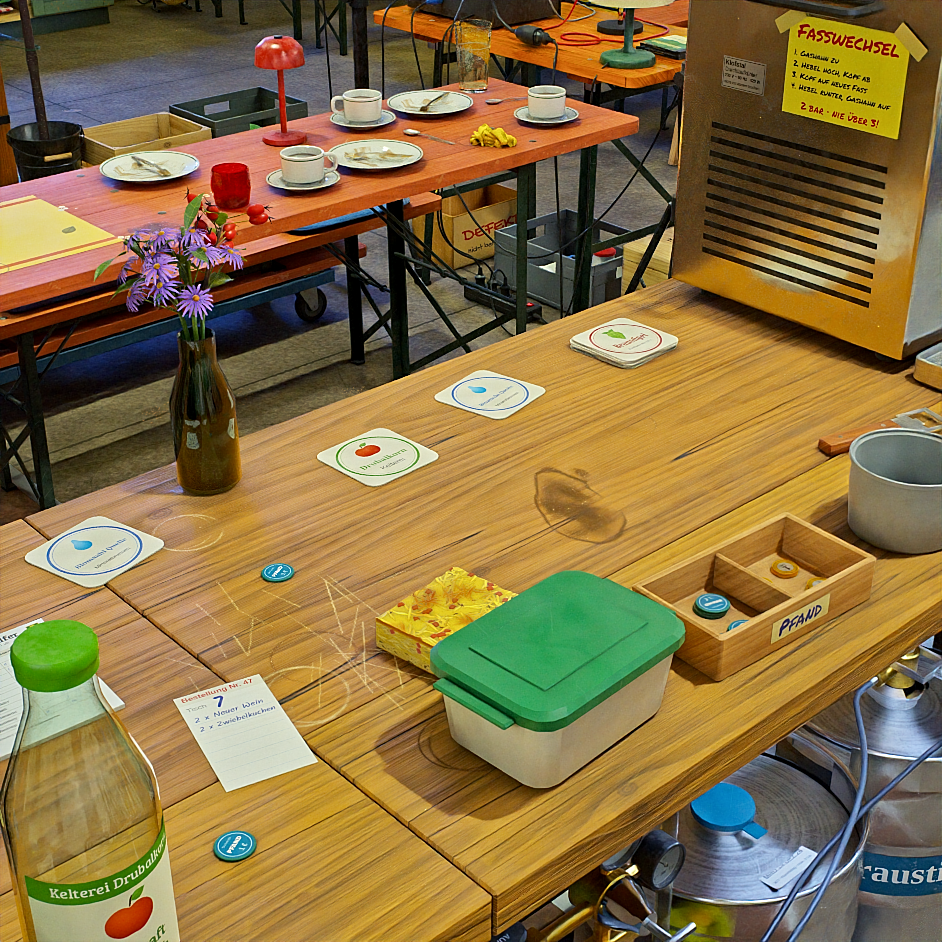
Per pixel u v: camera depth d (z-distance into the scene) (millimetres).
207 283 1371
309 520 1386
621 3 3506
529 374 1665
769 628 1184
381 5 7963
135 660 1194
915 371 1639
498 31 3969
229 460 1418
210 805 1044
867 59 1553
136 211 2698
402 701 1147
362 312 4269
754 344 1737
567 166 5476
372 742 1104
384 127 3171
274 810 1039
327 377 3888
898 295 1621
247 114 5284
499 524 1379
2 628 1233
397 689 1160
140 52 7035
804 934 1759
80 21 7478
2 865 992
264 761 1084
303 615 1249
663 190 4070
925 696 2111
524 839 1014
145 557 1327
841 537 1359
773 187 1699
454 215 4740
